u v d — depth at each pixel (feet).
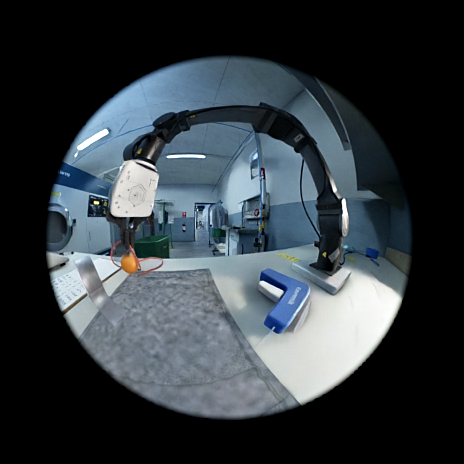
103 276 0.249
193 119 0.282
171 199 13.886
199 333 0.214
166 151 5.254
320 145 1.159
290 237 3.416
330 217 0.450
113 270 0.380
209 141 5.210
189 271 0.681
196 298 0.410
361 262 0.428
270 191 4.318
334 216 0.411
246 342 0.185
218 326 0.258
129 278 0.395
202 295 0.440
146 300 0.293
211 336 0.209
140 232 12.633
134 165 0.242
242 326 0.268
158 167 7.473
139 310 0.215
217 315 0.316
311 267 0.600
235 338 0.205
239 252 4.509
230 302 0.415
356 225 0.935
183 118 0.221
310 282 0.490
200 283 0.548
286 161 2.903
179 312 0.295
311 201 2.348
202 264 0.866
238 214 8.268
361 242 0.793
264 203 3.797
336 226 0.400
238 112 0.260
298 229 3.026
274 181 3.922
